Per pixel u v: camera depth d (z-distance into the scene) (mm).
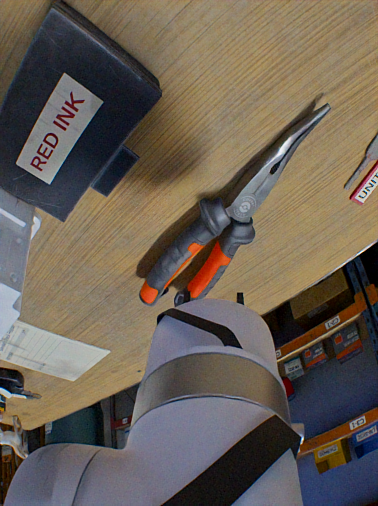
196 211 281
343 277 1621
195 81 194
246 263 348
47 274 314
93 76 162
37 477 88
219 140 230
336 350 1475
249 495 81
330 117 222
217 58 183
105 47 151
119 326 411
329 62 187
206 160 243
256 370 126
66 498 81
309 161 254
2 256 196
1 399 482
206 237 272
